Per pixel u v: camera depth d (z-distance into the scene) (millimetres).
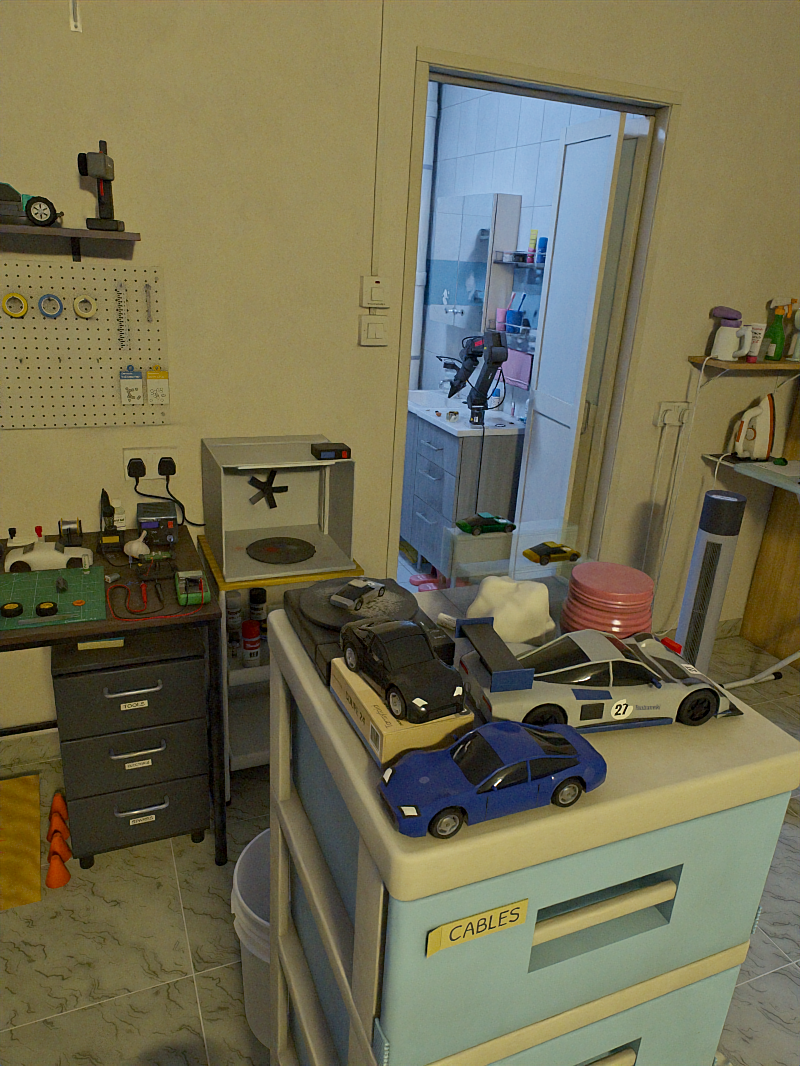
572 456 2812
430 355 4361
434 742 617
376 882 583
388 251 2220
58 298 1893
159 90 1864
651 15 2281
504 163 3471
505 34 2136
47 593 1756
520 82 2213
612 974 679
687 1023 762
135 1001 1617
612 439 2794
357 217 2152
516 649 723
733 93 2479
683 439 2907
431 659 639
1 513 2058
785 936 1879
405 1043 599
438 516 3475
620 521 2927
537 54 2190
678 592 3187
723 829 668
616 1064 739
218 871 1963
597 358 2799
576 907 691
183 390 2131
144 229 1956
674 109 2405
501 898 583
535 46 2180
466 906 570
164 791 1916
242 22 1883
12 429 1997
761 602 3290
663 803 616
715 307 2703
